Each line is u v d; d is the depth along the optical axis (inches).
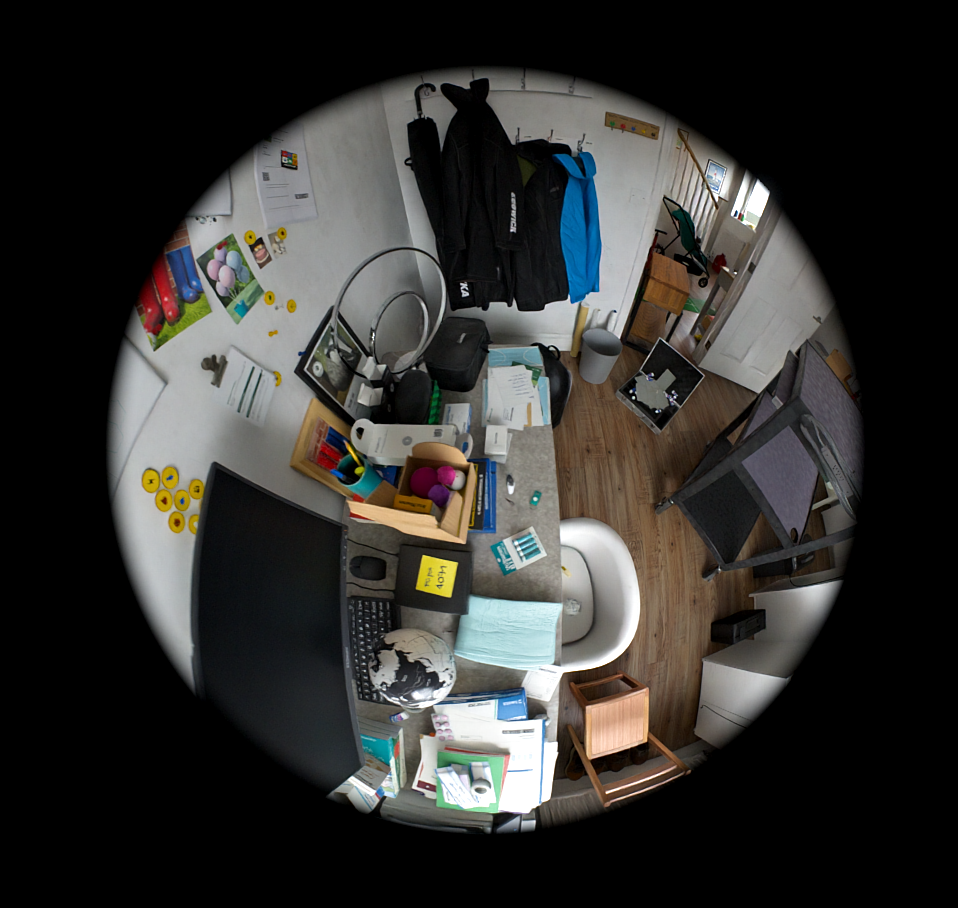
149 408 6.52
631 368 72.16
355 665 18.88
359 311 30.82
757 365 58.50
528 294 45.28
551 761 13.13
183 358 8.57
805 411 16.69
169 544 7.42
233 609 7.81
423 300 30.02
